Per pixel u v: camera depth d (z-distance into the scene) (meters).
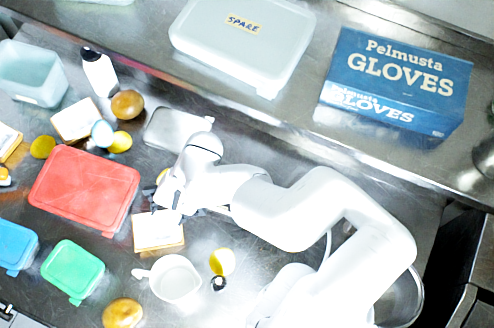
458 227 1.333
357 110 0.779
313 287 0.670
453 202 1.370
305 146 1.356
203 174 0.905
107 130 1.306
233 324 1.197
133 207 1.297
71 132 1.348
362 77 0.738
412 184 1.287
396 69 0.745
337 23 0.852
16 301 1.199
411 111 0.734
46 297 1.205
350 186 0.710
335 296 0.639
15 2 0.848
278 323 0.813
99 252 1.251
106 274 1.231
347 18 0.857
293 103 0.792
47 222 1.275
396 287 1.218
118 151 1.347
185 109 1.410
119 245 1.259
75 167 1.256
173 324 1.192
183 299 1.215
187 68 0.809
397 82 0.737
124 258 1.247
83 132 1.332
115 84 1.391
